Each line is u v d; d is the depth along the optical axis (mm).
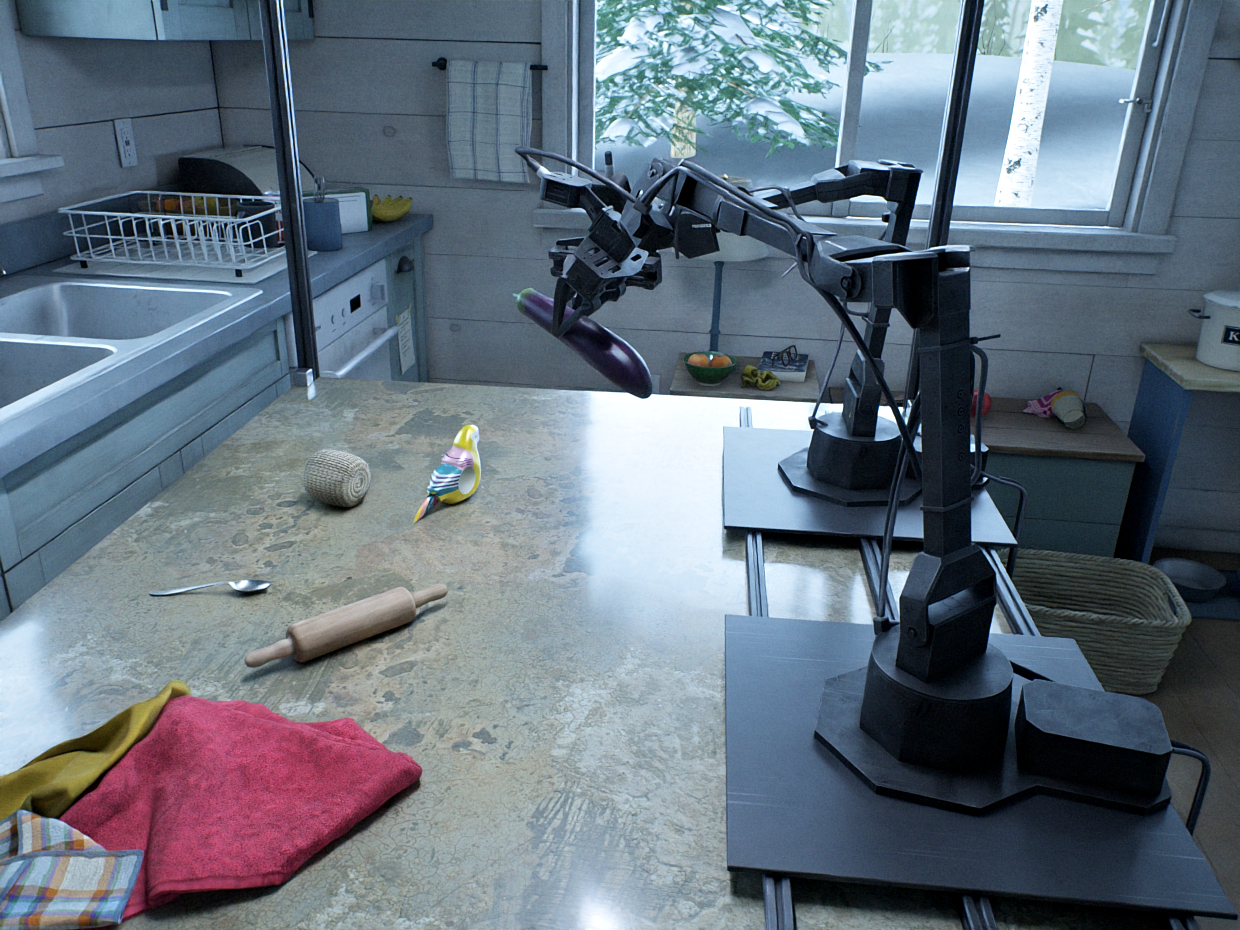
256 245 2345
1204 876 805
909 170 1298
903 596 881
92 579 1240
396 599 1137
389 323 2820
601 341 1142
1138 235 2779
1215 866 1935
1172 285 2862
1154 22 2673
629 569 1293
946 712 877
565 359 3170
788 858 809
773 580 1275
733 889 812
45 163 2200
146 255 2260
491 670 1082
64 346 1725
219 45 2940
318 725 978
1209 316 2680
